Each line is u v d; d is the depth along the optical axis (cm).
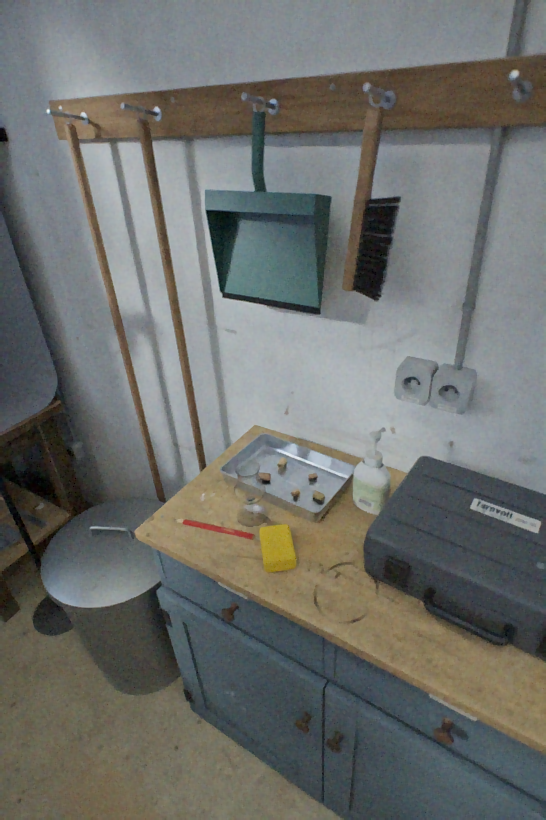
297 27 77.4
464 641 75.1
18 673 157.2
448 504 85.7
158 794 127.2
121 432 170.8
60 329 159.2
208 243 108.6
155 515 102.2
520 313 80.5
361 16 72.1
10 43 111.0
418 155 77.1
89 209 113.1
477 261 78.4
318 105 79.5
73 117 104.7
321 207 82.4
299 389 115.4
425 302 88.3
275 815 122.1
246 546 93.7
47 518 186.1
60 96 110.7
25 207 137.6
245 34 82.3
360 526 96.5
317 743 101.3
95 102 103.5
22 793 129.0
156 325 132.1
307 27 76.7
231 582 87.0
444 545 78.0
